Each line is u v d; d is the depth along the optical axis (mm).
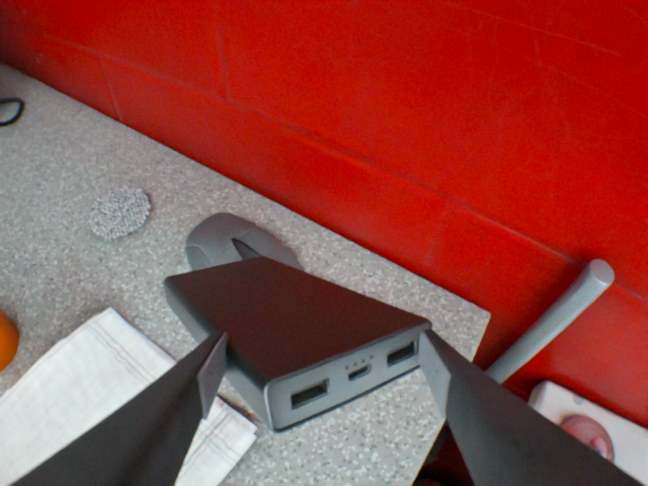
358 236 355
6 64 566
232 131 351
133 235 350
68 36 395
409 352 137
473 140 229
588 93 172
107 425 72
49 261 326
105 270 325
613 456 281
